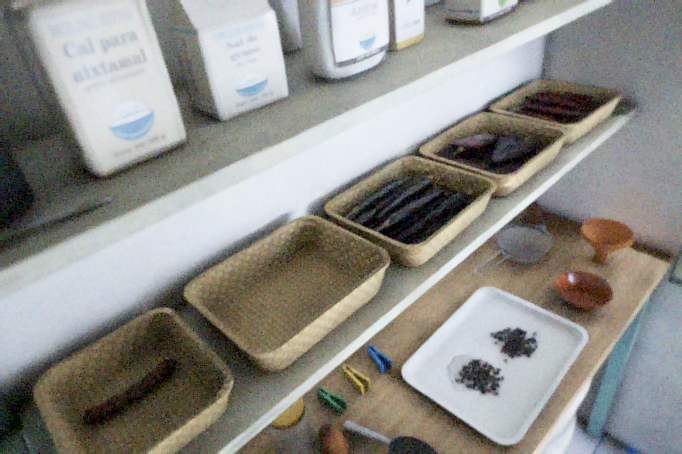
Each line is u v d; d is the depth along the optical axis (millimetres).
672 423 1544
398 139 980
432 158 955
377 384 1048
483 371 1043
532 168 922
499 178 862
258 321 693
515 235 1399
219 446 542
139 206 368
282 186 805
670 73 1103
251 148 435
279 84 529
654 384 1525
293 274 774
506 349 1078
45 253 330
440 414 972
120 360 650
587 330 1108
